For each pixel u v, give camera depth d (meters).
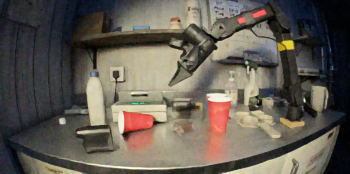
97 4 0.770
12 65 0.303
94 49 0.799
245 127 0.463
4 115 0.254
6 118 0.263
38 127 0.407
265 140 0.342
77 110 0.644
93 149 0.301
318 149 0.374
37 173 0.271
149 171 0.269
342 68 1.118
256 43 0.845
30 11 0.340
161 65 0.842
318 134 0.302
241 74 0.876
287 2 0.835
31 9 0.342
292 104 0.410
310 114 0.449
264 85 0.896
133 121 0.446
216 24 0.421
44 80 0.531
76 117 0.599
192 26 0.441
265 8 0.375
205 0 0.810
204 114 0.666
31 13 0.351
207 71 0.861
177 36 0.702
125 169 0.266
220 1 0.801
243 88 0.887
